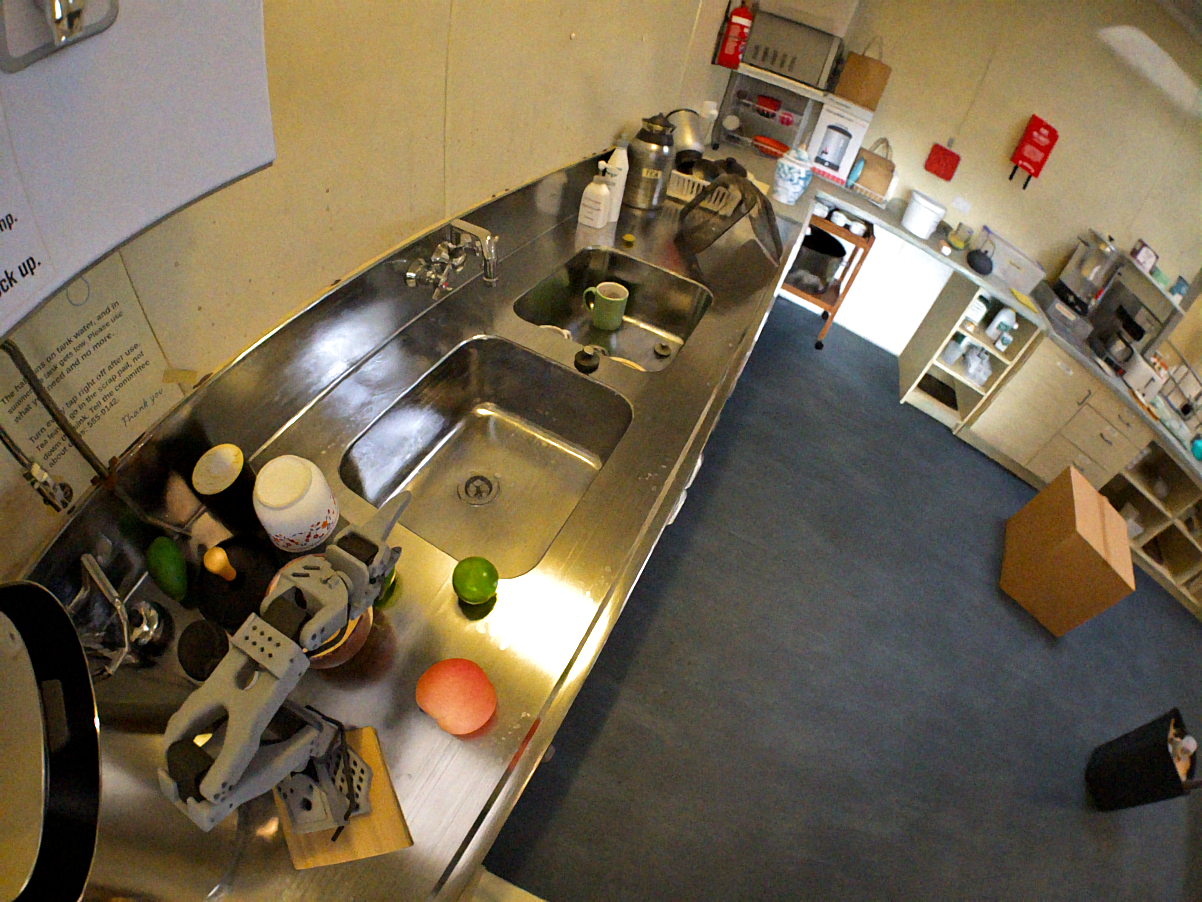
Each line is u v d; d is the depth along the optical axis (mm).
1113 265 1480
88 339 288
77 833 125
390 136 563
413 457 827
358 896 312
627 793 1152
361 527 378
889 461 2186
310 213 515
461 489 838
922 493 2095
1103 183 1436
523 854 998
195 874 221
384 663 478
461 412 922
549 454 923
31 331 216
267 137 257
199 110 190
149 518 423
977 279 1829
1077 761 1263
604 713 1290
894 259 2461
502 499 844
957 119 1728
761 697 1387
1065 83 1231
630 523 655
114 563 391
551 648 530
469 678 429
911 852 1069
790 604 1614
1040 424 2057
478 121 710
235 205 401
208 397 479
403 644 497
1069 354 1726
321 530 503
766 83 2098
